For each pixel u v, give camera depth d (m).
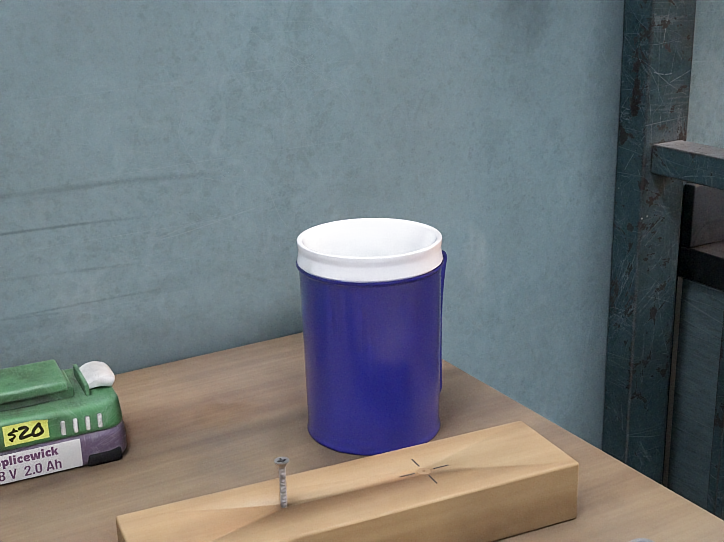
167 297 0.859
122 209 0.820
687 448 1.198
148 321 0.856
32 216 0.786
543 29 0.984
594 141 1.053
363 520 0.557
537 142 1.016
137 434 0.742
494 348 1.057
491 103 0.975
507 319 1.056
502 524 0.598
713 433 1.055
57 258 0.804
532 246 1.047
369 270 0.661
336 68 0.884
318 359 0.698
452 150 0.967
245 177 0.867
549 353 1.098
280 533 0.545
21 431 0.669
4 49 0.745
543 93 1.004
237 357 0.874
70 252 0.808
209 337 0.889
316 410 0.716
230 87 0.839
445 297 1.008
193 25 0.811
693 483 1.200
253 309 0.903
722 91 1.128
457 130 0.964
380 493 0.581
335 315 0.677
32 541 0.613
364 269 0.661
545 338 1.089
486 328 1.044
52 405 0.688
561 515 0.615
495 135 0.987
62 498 0.659
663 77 1.024
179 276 0.860
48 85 0.767
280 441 0.726
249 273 0.892
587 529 0.610
